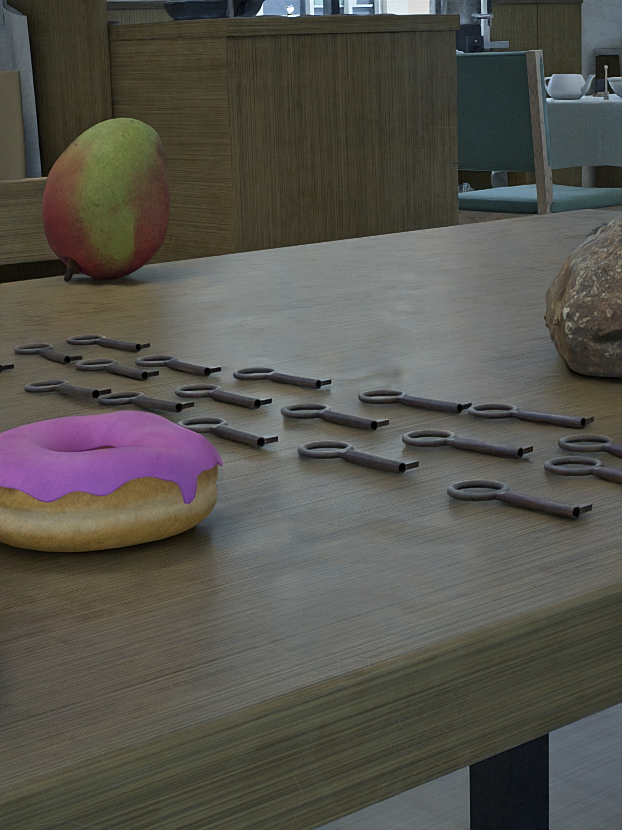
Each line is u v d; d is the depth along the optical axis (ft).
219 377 3.269
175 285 4.585
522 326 3.737
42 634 1.846
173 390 3.159
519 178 24.734
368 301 4.180
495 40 26.521
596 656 1.937
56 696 1.665
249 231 10.122
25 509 2.097
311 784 1.675
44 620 1.892
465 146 17.391
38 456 2.123
